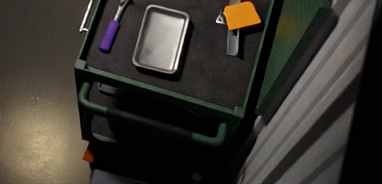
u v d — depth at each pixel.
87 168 2.934
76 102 3.023
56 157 2.937
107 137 2.781
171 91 2.146
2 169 2.899
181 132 2.084
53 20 3.137
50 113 2.996
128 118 2.084
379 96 0.825
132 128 2.652
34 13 3.139
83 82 2.196
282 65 1.712
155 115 2.481
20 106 2.994
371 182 0.832
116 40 2.181
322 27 1.476
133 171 2.948
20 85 3.024
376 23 0.857
